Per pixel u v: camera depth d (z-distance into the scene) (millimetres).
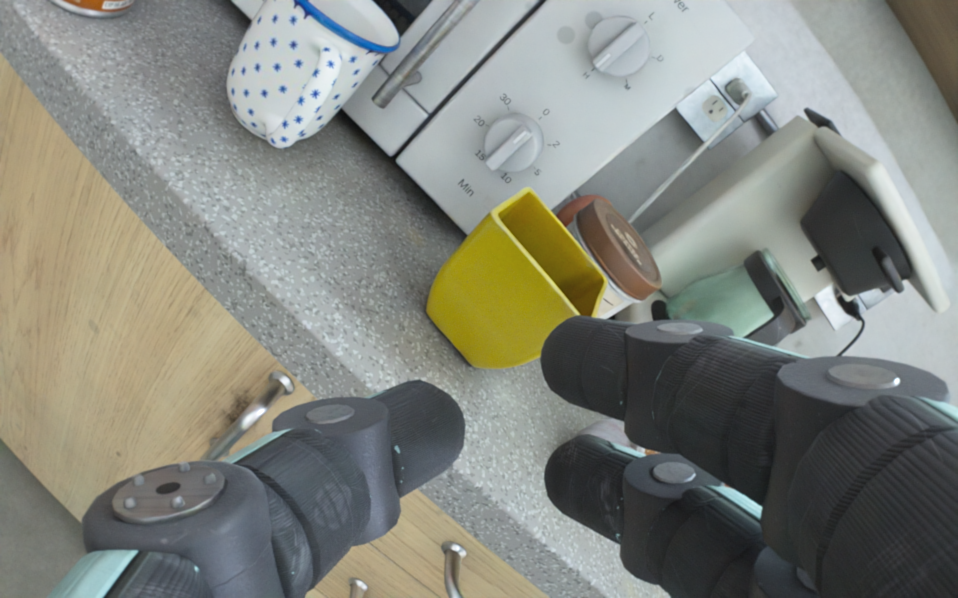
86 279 380
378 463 99
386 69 368
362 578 466
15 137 332
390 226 376
